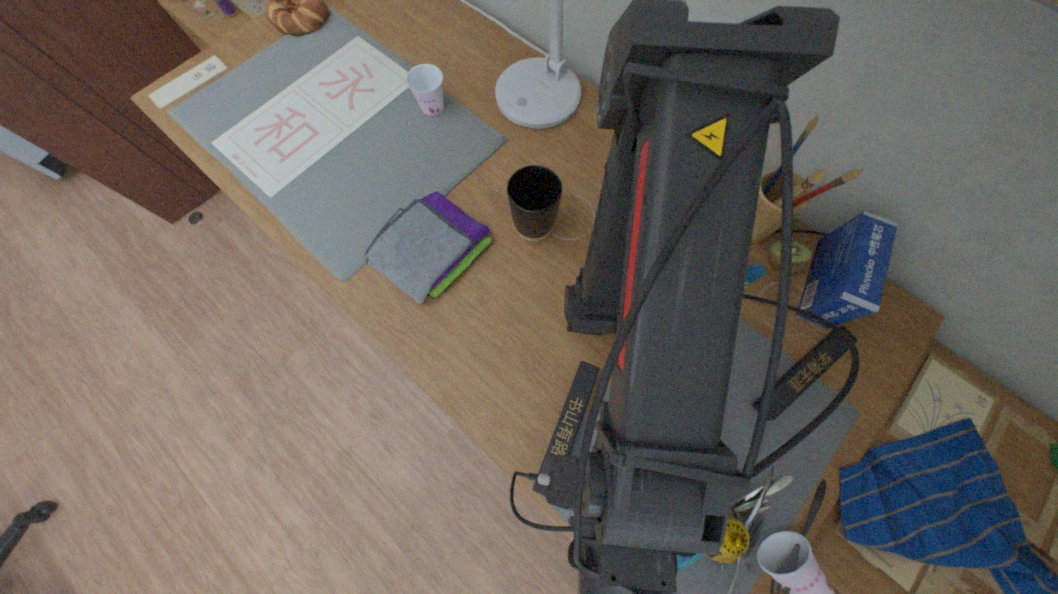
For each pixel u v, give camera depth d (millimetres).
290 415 1252
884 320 568
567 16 669
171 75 723
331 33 753
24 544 1139
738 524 403
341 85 710
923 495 526
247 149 666
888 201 528
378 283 590
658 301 183
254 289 1390
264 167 654
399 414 1251
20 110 998
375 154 662
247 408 1259
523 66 701
